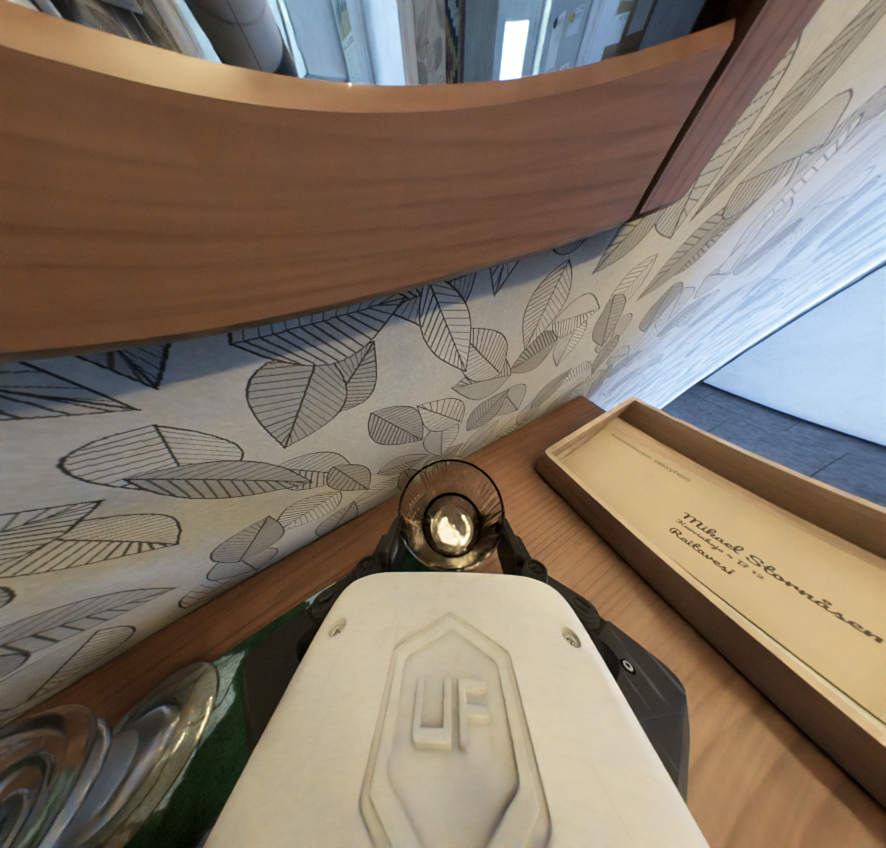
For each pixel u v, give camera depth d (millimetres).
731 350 826
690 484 244
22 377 75
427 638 71
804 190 236
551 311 169
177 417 96
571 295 168
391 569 130
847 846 148
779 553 207
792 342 1212
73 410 83
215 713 173
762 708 167
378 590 88
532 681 62
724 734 161
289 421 122
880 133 230
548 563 212
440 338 133
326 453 154
